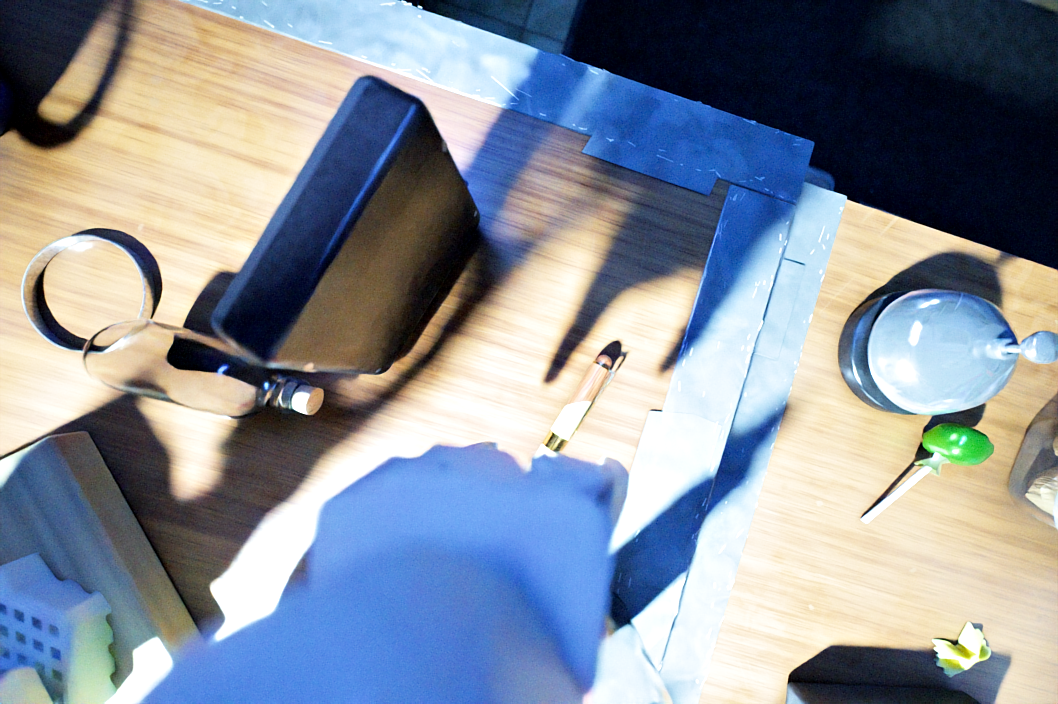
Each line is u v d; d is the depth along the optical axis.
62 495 0.171
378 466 0.089
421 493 0.066
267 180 0.192
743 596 0.224
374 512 0.066
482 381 0.196
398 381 0.194
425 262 0.158
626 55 1.078
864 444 0.227
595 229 0.198
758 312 0.201
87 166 0.188
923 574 0.229
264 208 0.191
